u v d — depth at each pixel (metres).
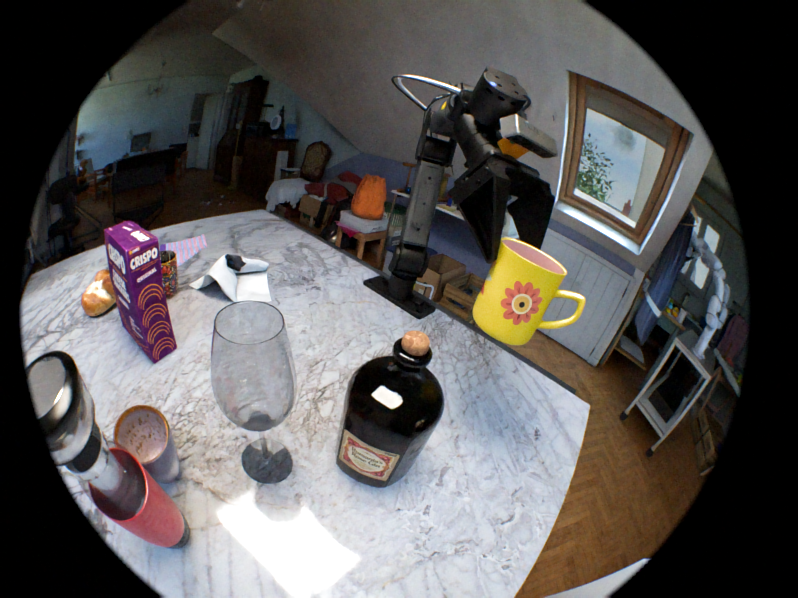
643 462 1.171
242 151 4.274
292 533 0.255
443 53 1.303
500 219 0.290
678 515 0.688
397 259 0.678
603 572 0.569
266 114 3.982
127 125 3.318
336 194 3.067
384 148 2.721
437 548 0.269
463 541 0.280
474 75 1.348
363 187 2.359
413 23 1.155
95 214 2.615
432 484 0.355
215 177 4.710
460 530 0.295
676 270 1.086
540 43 0.843
